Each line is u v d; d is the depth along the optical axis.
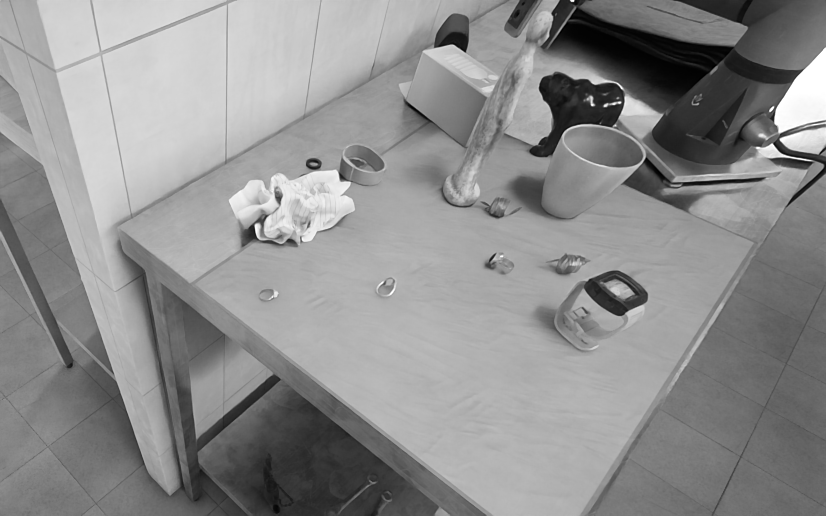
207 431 1.205
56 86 0.420
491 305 0.477
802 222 1.925
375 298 0.482
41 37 0.390
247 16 0.510
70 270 1.780
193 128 0.553
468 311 0.472
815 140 0.634
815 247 1.847
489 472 0.382
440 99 0.629
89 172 0.491
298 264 0.508
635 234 0.533
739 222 0.545
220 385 1.081
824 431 1.420
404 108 0.677
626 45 0.780
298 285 0.491
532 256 0.514
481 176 0.590
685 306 0.476
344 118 0.663
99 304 0.717
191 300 0.516
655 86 0.709
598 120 0.567
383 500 1.057
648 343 0.451
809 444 1.398
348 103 0.684
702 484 1.332
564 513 0.364
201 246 0.524
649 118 0.641
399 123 0.656
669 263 0.508
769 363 1.553
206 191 0.576
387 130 0.647
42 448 1.391
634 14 0.754
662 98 0.691
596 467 0.384
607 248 0.521
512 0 0.876
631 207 0.558
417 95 0.661
